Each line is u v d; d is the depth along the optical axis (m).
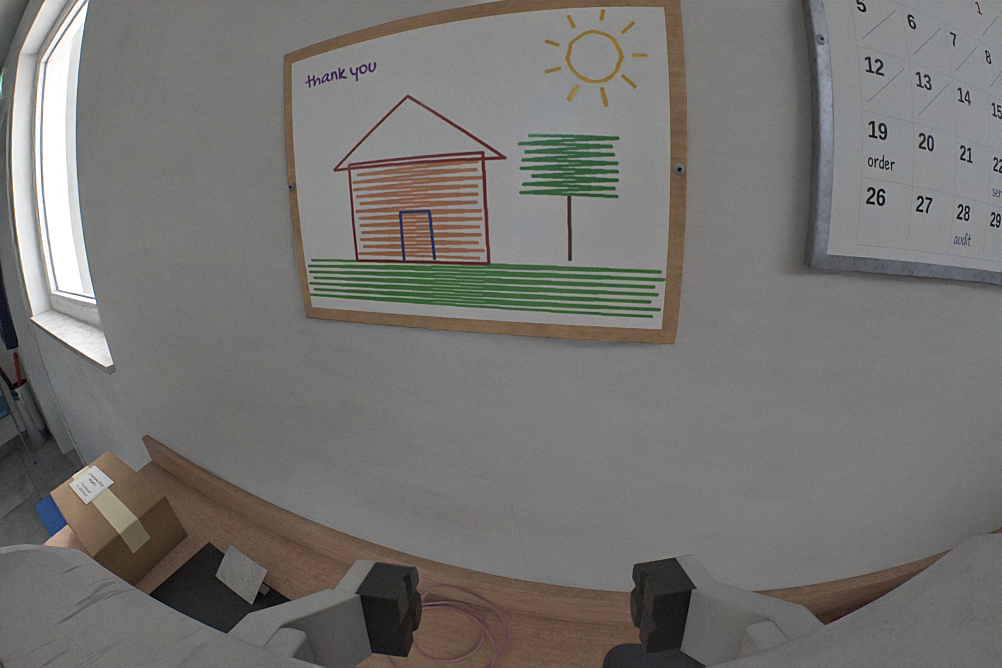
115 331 0.534
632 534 0.354
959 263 0.194
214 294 0.405
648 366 0.301
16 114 0.638
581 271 0.279
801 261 0.250
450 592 0.430
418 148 0.281
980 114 0.153
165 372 0.499
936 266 0.203
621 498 0.344
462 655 0.354
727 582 0.349
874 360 0.250
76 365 0.711
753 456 0.300
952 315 0.217
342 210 0.311
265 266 0.369
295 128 0.301
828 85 0.198
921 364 0.237
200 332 0.434
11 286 1.155
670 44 0.221
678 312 0.271
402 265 0.311
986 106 0.148
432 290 0.311
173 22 0.318
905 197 0.200
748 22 0.212
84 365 0.675
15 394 1.274
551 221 0.274
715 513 0.326
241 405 0.450
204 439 0.517
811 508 0.300
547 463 0.350
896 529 0.279
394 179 0.293
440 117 0.271
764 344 0.273
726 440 0.303
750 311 0.270
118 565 0.306
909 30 0.160
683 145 0.239
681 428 0.309
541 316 0.295
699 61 0.231
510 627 0.394
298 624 0.052
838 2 0.175
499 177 0.274
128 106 0.374
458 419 0.359
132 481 0.437
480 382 0.342
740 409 0.292
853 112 0.198
